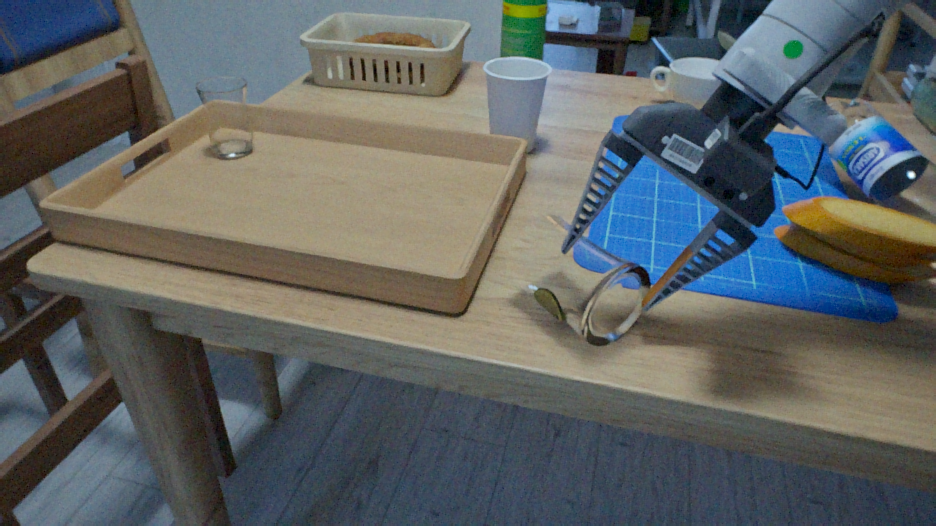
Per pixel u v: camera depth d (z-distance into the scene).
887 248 0.620
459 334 0.583
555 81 1.151
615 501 1.313
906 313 0.621
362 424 1.466
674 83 1.022
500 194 0.707
